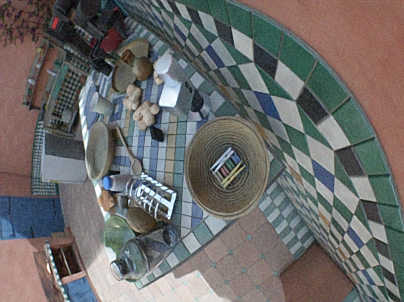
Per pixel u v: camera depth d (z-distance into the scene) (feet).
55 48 3.930
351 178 0.447
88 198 5.966
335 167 0.567
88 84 2.536
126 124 1.739
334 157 0.538
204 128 1.068
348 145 0.395
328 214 0.987
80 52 1.291
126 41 2.131
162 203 1.396
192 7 0.754
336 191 0.664
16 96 2.711
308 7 0.225
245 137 1.078
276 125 1.067
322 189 0.886
